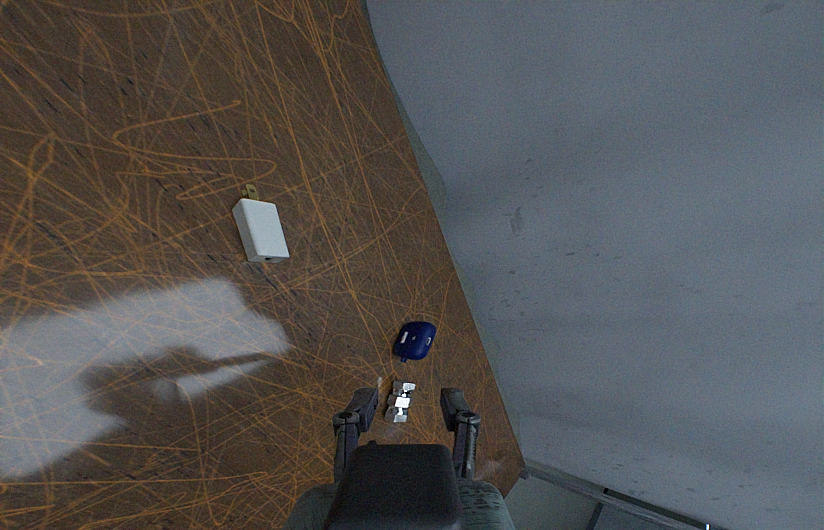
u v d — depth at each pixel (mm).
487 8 217
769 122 183
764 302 244
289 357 263
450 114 289
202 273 209
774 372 289
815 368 268
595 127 245
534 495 2847
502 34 224
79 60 157
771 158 190
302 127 239
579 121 249
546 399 519
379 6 252
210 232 208
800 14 163
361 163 280
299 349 268
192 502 229
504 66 240
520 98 254
